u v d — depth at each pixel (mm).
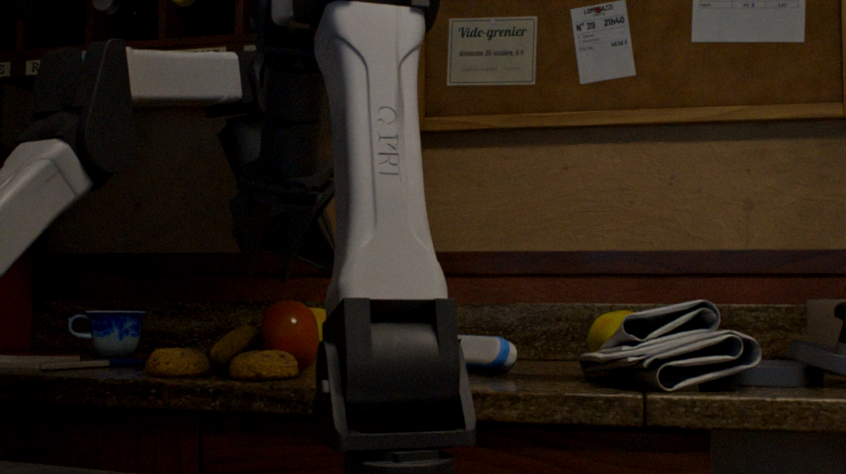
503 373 1062
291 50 866
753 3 1290
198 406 921
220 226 1471
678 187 1316
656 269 1309
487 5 1377
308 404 895
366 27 588
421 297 541
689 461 823
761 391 856
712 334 848
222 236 1469
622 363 875
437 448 523
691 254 1300
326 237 1074
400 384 521
